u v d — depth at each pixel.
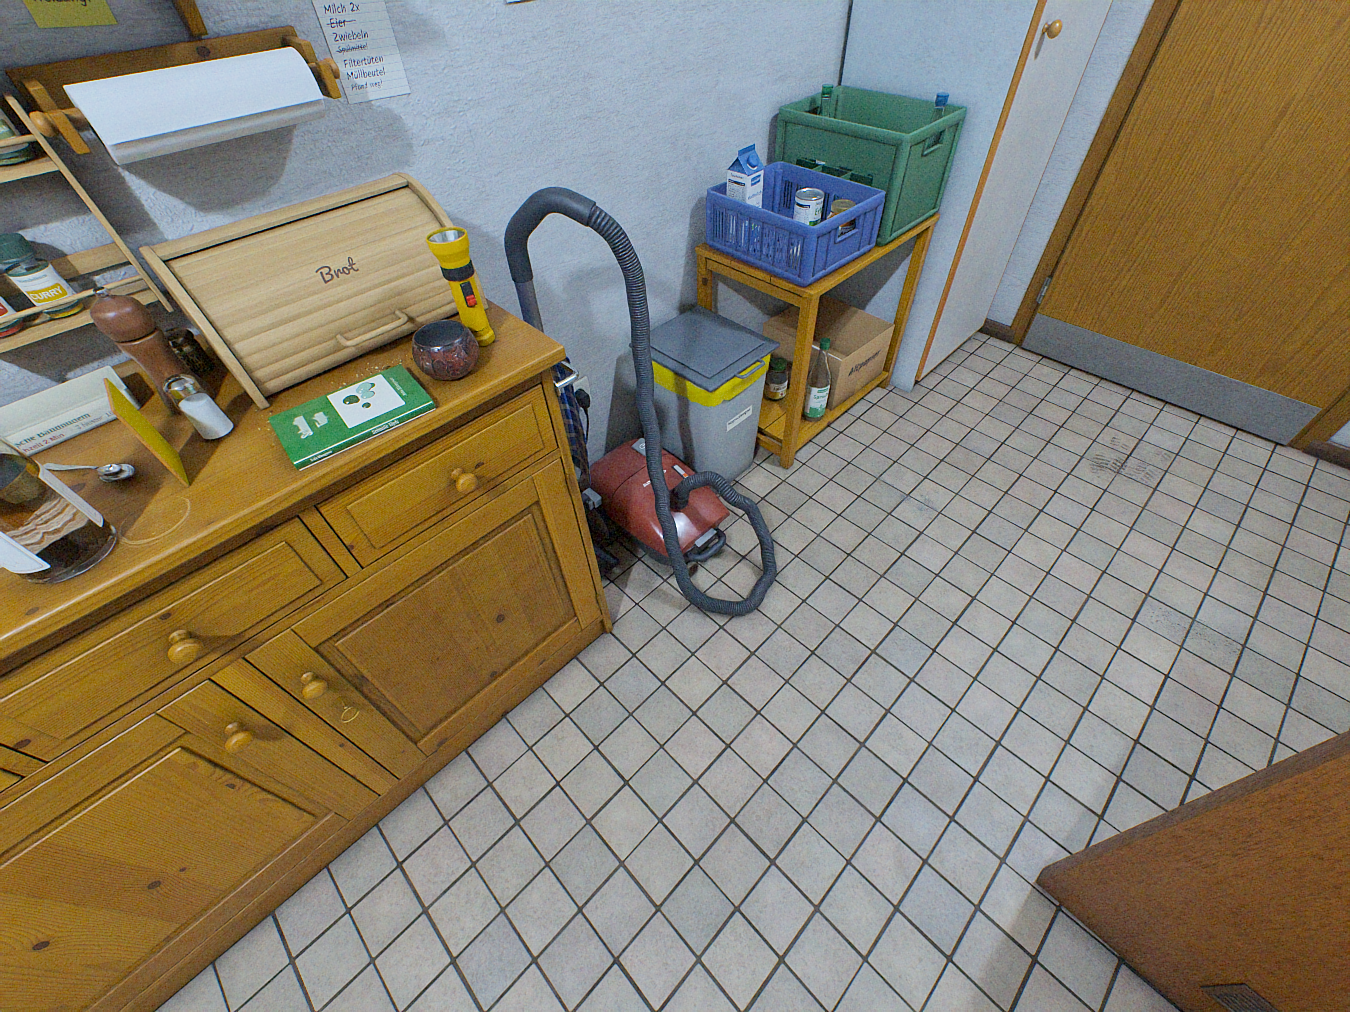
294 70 0.756
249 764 0.887
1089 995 0.993
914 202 1.566
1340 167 1.473
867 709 1.339
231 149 0.846
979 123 1.514
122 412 0.615
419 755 1.177
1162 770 1.229
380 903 1.119
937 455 1.899
